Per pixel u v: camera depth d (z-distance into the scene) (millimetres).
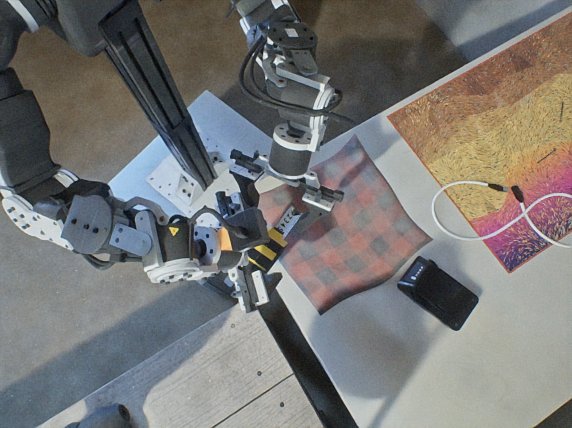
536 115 810
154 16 1847
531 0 1389
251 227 445
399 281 685
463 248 725
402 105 816
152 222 408
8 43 391
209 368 641
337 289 700
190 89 1730
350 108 1708
